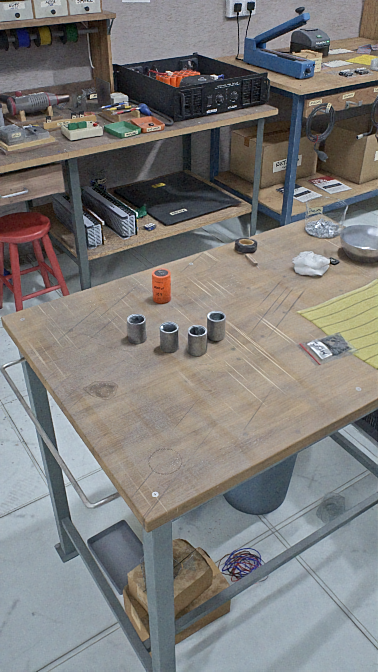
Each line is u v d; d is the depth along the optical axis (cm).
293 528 182.2
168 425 100.9
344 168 351.7
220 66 290.8
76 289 294.4
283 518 185.2
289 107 374.5
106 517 185.6
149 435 99.1
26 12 238.5
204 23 313.5
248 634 156.0
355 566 171.8
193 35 313.4
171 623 110.0
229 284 137.9
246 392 107.6
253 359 115.4
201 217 295.3
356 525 183.0
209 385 109.2
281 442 97.7
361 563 172.5
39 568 171.5
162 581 100.1
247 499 181.1
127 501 89.9
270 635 155.7
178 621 141.4
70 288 295.2
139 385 109.3
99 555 174.5
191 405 104.9
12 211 306.8
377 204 375.4
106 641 154.6
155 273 128.7
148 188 321.5
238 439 98.3
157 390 108.1
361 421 211.9
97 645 153.8
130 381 110.2
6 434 214.6
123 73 282.5
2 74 270.8
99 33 272.6
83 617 159.8
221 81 257.3
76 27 264.3
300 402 105.5
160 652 113.6
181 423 101.3
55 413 223.3
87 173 319.6
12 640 154.9
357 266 144.5
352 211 367.1
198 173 360.9
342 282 138.4
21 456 206.1
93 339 120.8
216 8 313.0
